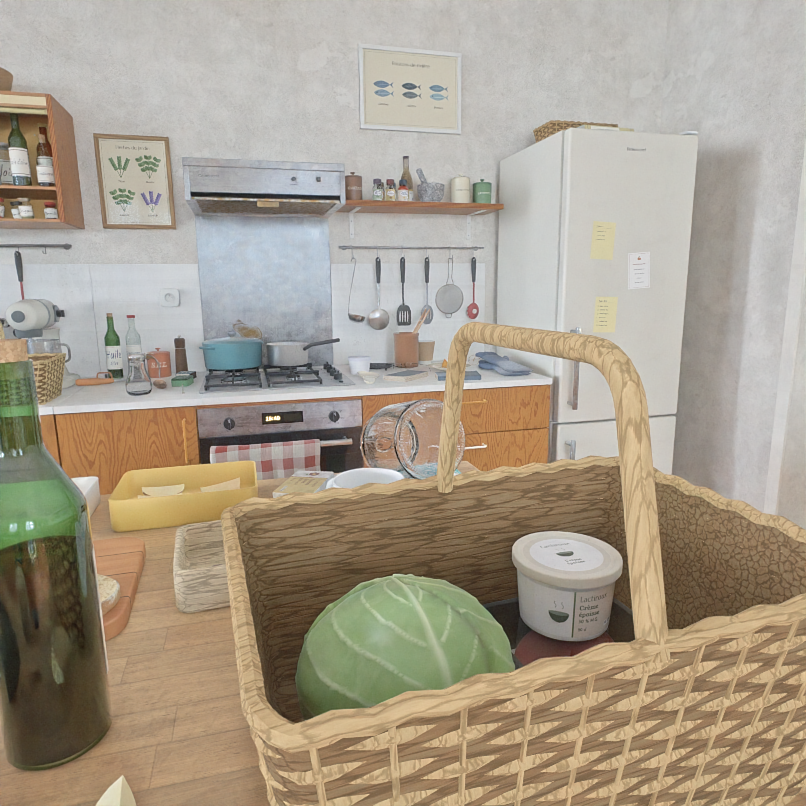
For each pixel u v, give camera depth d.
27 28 2.325
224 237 2.648
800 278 2.372
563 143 2.325
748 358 2.658
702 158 2.847
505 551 0.564
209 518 0.871
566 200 2.313
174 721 0.474
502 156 2.920
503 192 2.848
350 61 2.657
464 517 0.549
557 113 2.953
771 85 2.461
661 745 0.321
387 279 2.869
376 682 0.342
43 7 2.326
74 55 2.382
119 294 2.573
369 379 2.376
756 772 0.365
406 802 0.264
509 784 0.288
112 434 2.011
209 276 2.662
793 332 2.417
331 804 0.251
